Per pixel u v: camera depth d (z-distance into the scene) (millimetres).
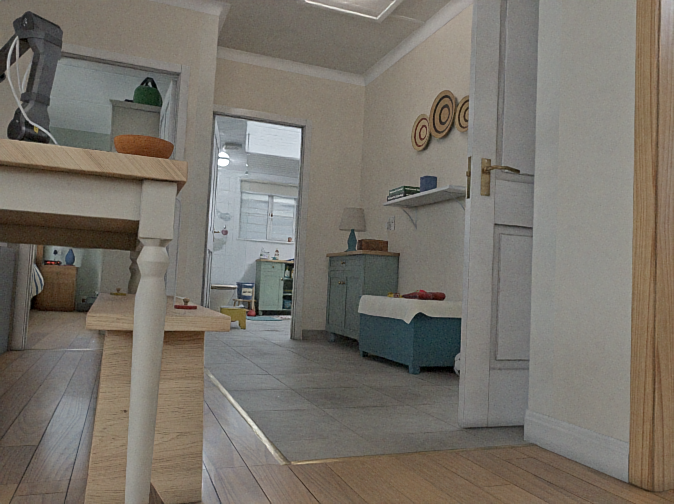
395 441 1902
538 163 2057
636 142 1645
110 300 1698
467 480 1547
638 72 1655
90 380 2709
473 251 2148
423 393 2799
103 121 7482
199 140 4066
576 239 1858
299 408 2329
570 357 1847
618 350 1672
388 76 4978
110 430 1239
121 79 5831
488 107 2200
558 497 1451
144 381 1046
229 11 4233
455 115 3815
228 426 1989
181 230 3993
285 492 1392
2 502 1250
